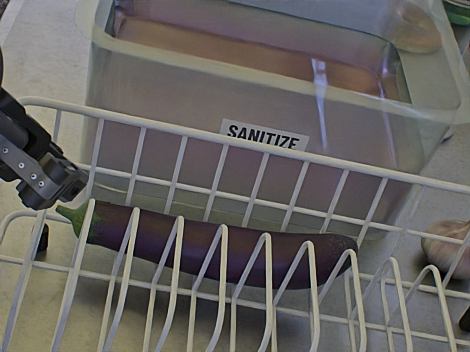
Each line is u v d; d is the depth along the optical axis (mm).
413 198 810
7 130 395
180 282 654
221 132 667
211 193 627
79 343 587
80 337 591
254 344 624
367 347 648
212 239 610
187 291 620
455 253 709
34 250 597
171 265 616
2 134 394
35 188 400
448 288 722
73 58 855
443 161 871
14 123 414
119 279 614
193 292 617
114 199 709
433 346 666
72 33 891
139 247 609
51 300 610
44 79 816
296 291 676
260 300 659
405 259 738
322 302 674
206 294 622
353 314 630
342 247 622
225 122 661
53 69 832
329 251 617
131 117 590
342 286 693
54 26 893
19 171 401
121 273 647
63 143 749
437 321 688
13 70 815
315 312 526
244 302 625
